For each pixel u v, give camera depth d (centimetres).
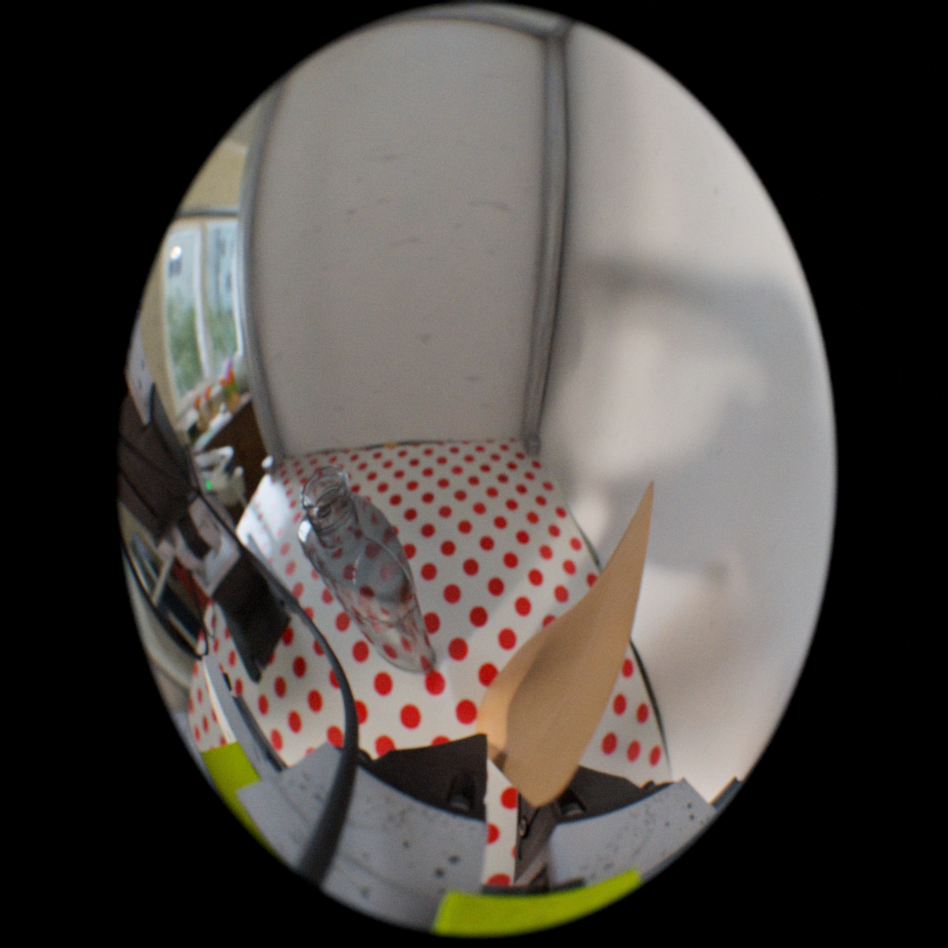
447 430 47.1
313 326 29.3
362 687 15.1
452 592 24.6
